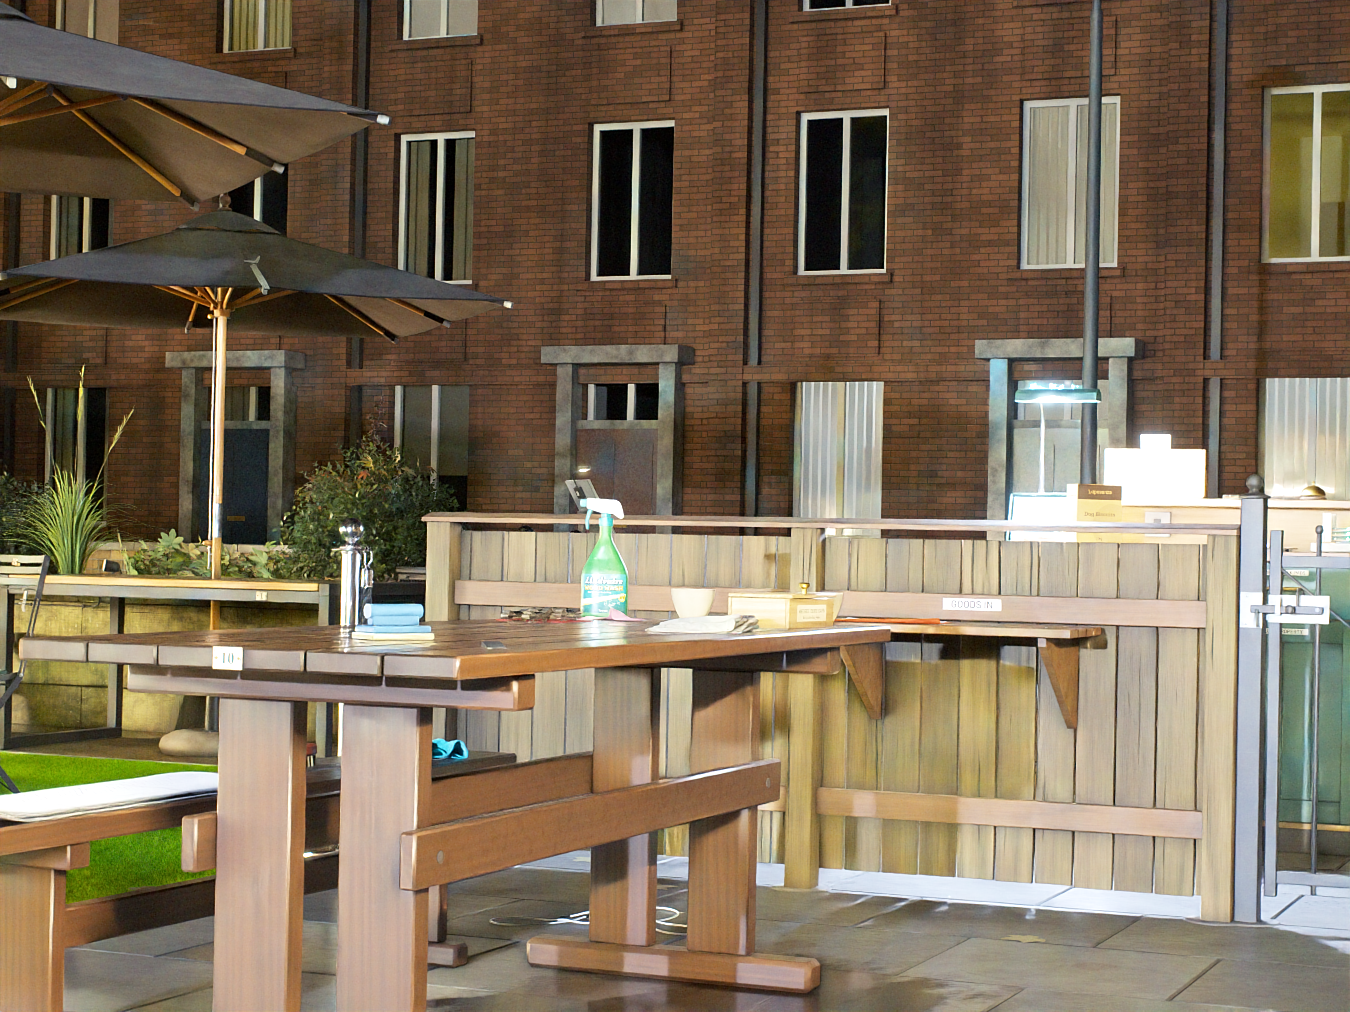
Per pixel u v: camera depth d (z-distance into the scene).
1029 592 6.440
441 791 4.639
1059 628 6.095
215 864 3.938
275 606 11.214
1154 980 5.307
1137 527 6.253
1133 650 6.328
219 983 3.927
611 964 5.216
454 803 4.687
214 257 9.888
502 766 4.883
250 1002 3.903
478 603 7.041
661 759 6.846
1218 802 6.159
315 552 11.278
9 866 4.126
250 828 3.910
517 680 3.722
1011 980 5.270
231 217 10.372
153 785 4.456
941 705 6.529
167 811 4.298
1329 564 6.114
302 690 3.866
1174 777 6.280
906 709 6.567
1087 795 6.368
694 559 6.820
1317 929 6.088
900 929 5.950
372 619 3.991
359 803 3.832
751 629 4.745
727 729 5.138
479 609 7.083
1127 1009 4.959
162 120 7.475
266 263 9.901
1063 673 6.238
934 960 5.507
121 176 8.151
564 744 6.970
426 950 3.828
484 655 3.558
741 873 5.119
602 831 4.360
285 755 3.888
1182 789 6.271
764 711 6.728
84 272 9.397
